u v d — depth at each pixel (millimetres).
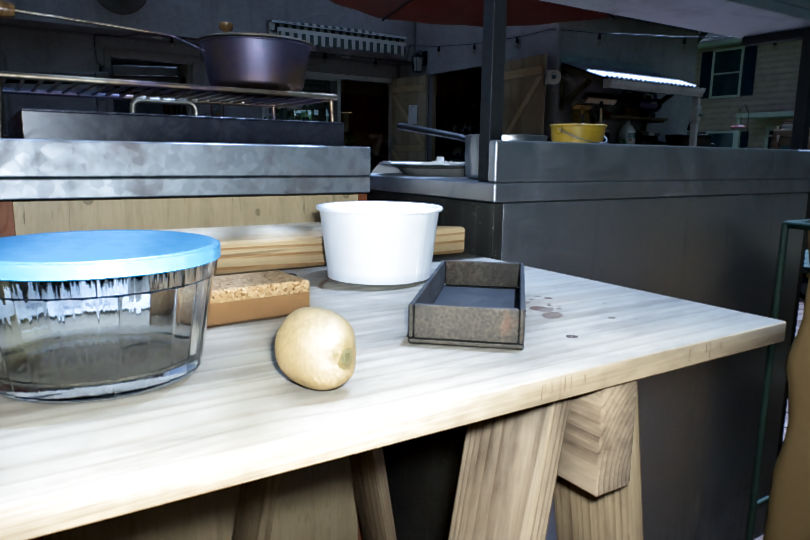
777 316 1273
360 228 679
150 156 940
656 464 1260
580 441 484
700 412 1315
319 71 9147
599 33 7038
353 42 8714
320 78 9165
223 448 307
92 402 361
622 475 488
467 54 8456
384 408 358
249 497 909
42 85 7379
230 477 306
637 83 6888
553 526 1121
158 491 288
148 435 320
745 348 536
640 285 1149
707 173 1205
